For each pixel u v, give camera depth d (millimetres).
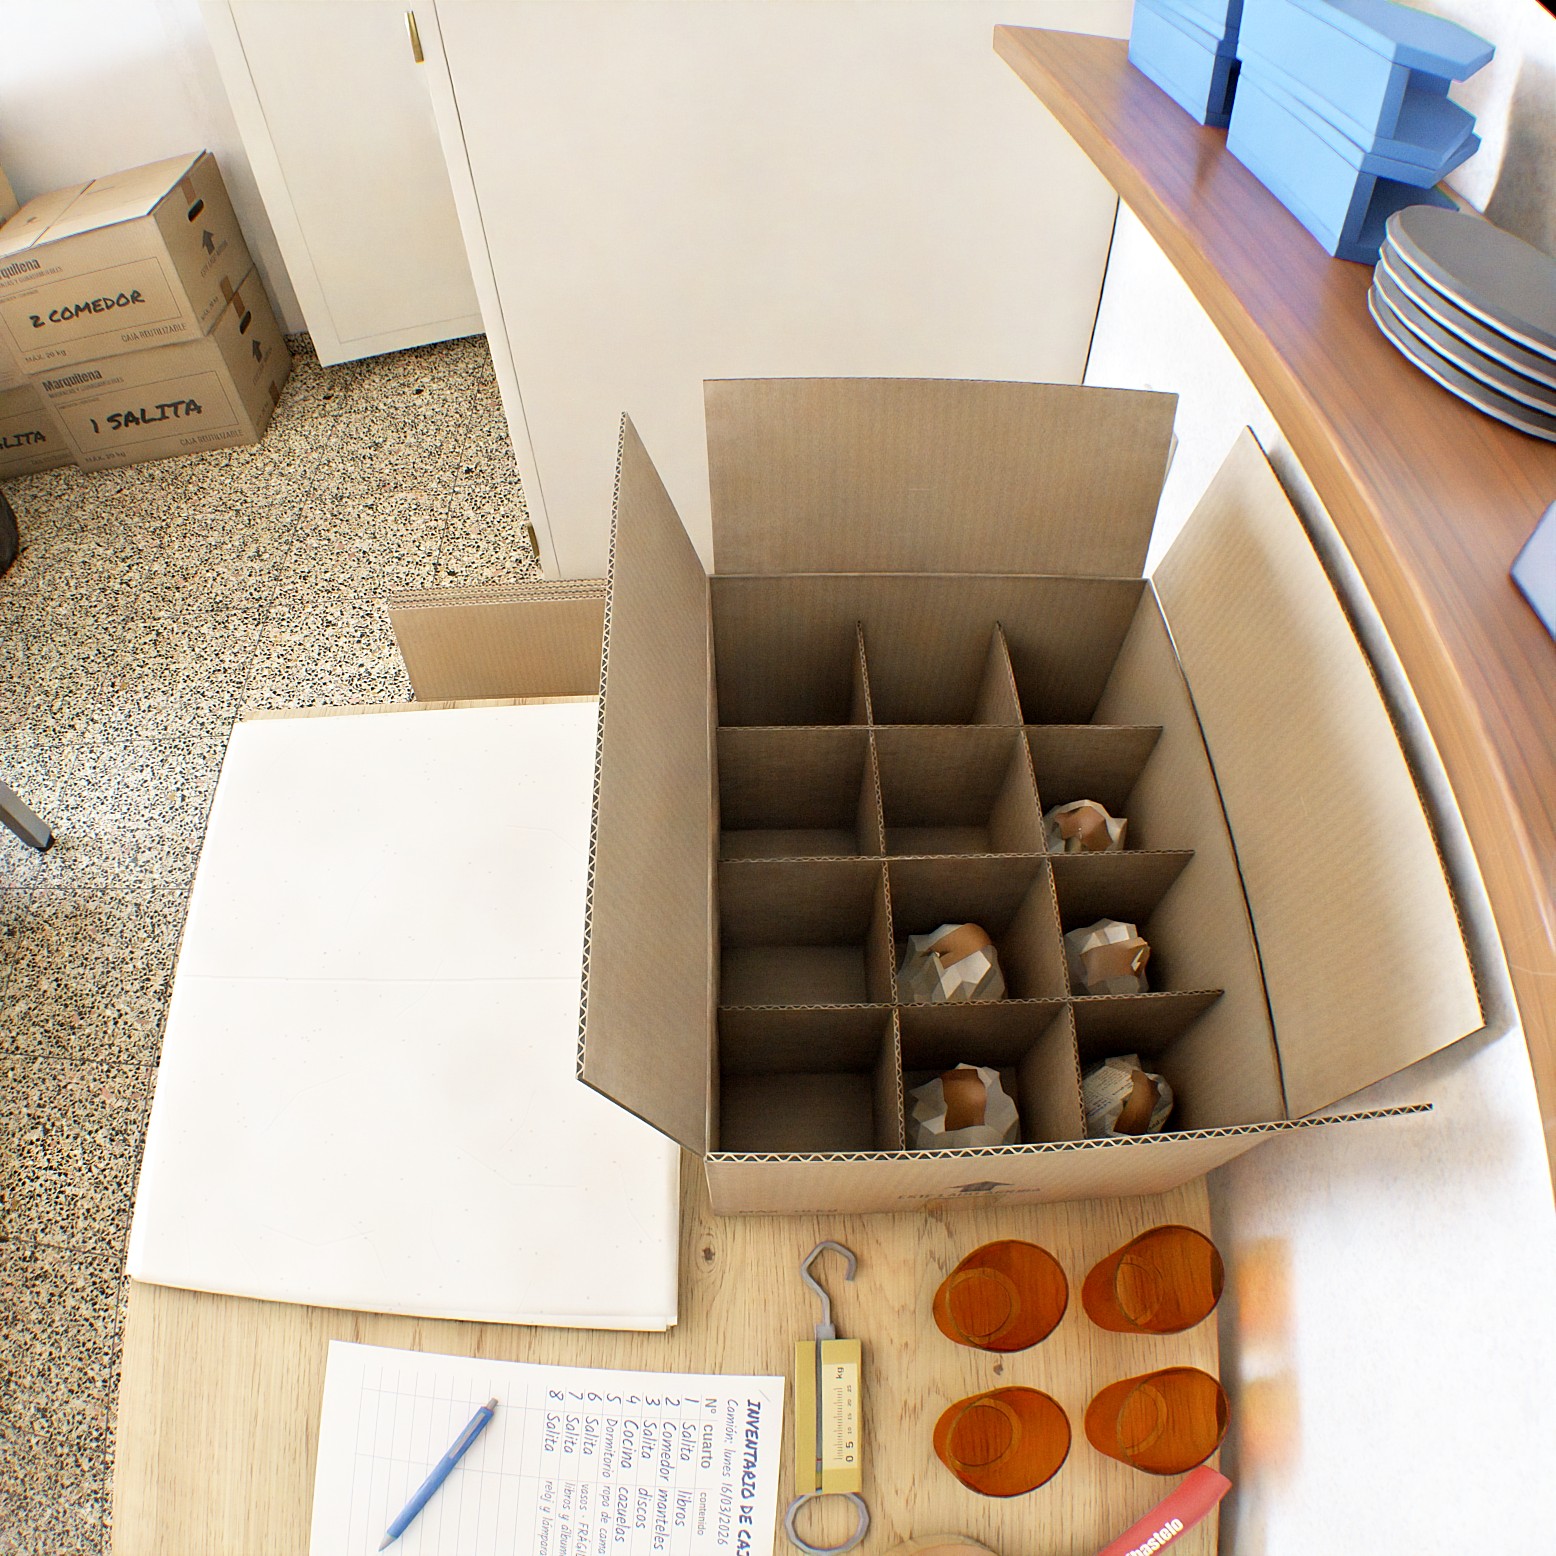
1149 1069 705
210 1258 677
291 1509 597
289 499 2245
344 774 877
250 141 1827
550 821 836
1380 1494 386
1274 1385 540
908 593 729
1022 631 757
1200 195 290
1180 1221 649
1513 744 169
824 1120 714
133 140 1928
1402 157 225
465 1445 611
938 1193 610
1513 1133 353
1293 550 522
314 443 2346
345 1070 744
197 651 2031
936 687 824
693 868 576
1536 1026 151
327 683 1949
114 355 2094
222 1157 716
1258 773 560
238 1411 636
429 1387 641
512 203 785
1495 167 282
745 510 684
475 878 816
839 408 621
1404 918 424
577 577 1218
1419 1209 421
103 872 1781
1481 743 172
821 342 910
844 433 634
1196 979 632
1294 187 277
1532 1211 328
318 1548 580
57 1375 1323
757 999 764
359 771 877
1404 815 430
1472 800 176
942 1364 621
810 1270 665
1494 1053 376
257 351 2313
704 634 686
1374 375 232
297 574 2112
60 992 1664
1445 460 213
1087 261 795
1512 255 215
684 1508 586
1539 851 156
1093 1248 649
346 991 777
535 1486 601
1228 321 261
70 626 2120
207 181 1933
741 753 738
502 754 873
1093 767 734
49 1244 1435
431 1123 720
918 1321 639
